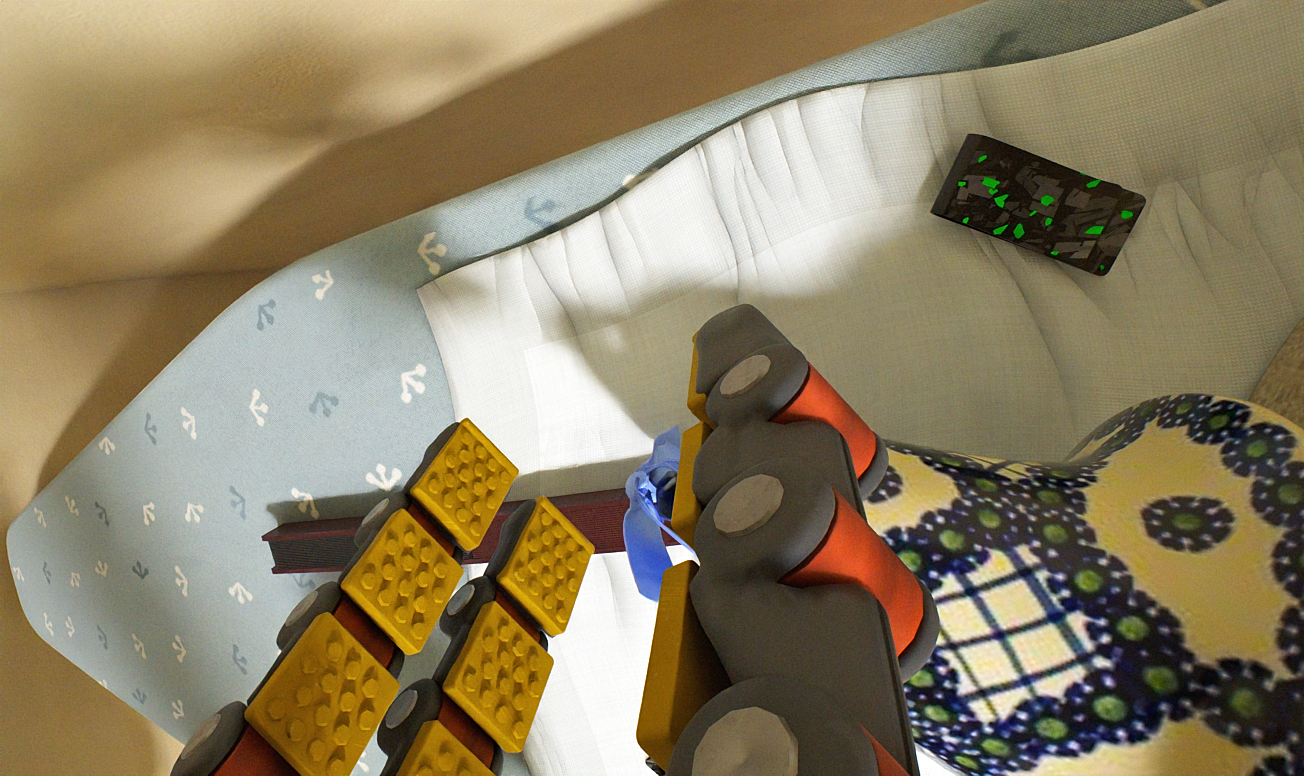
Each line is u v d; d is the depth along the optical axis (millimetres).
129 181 416
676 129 210
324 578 313
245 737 82
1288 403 118
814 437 66
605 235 221
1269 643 70
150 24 241
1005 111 157
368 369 287
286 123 394
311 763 81
